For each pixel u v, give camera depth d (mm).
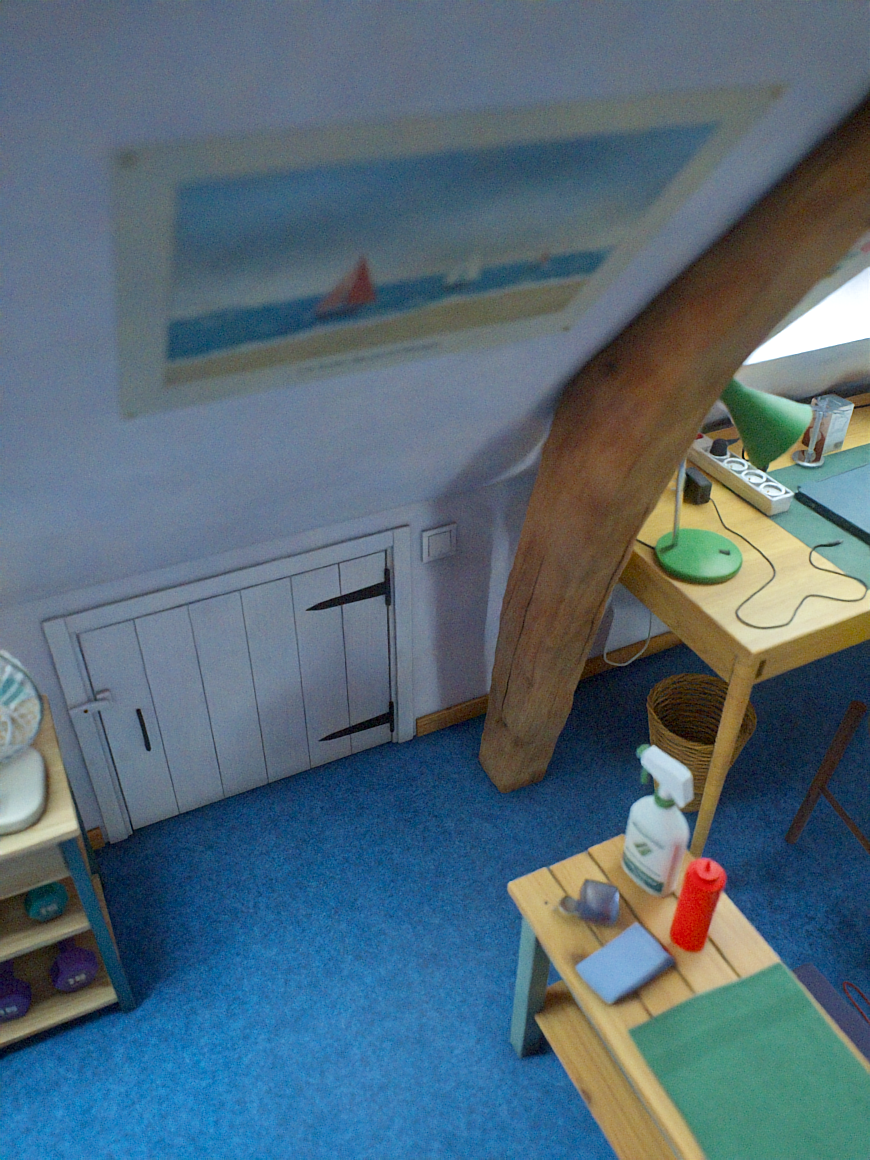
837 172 970
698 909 1382
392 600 2141
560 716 2092
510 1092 1710
